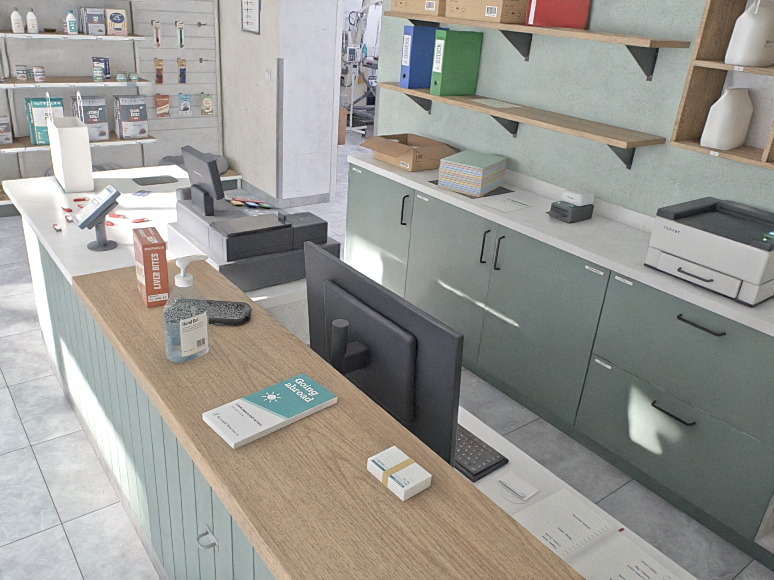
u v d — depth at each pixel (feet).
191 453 3.360
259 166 18.758
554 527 4.508
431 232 10.853
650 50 8.632
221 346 4.237
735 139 7.676
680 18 8.390
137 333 4.310
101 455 8.122
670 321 7.685
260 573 4.147
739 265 7.036
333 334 4.380
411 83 11.518
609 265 8.160
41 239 7.358
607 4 9.159
